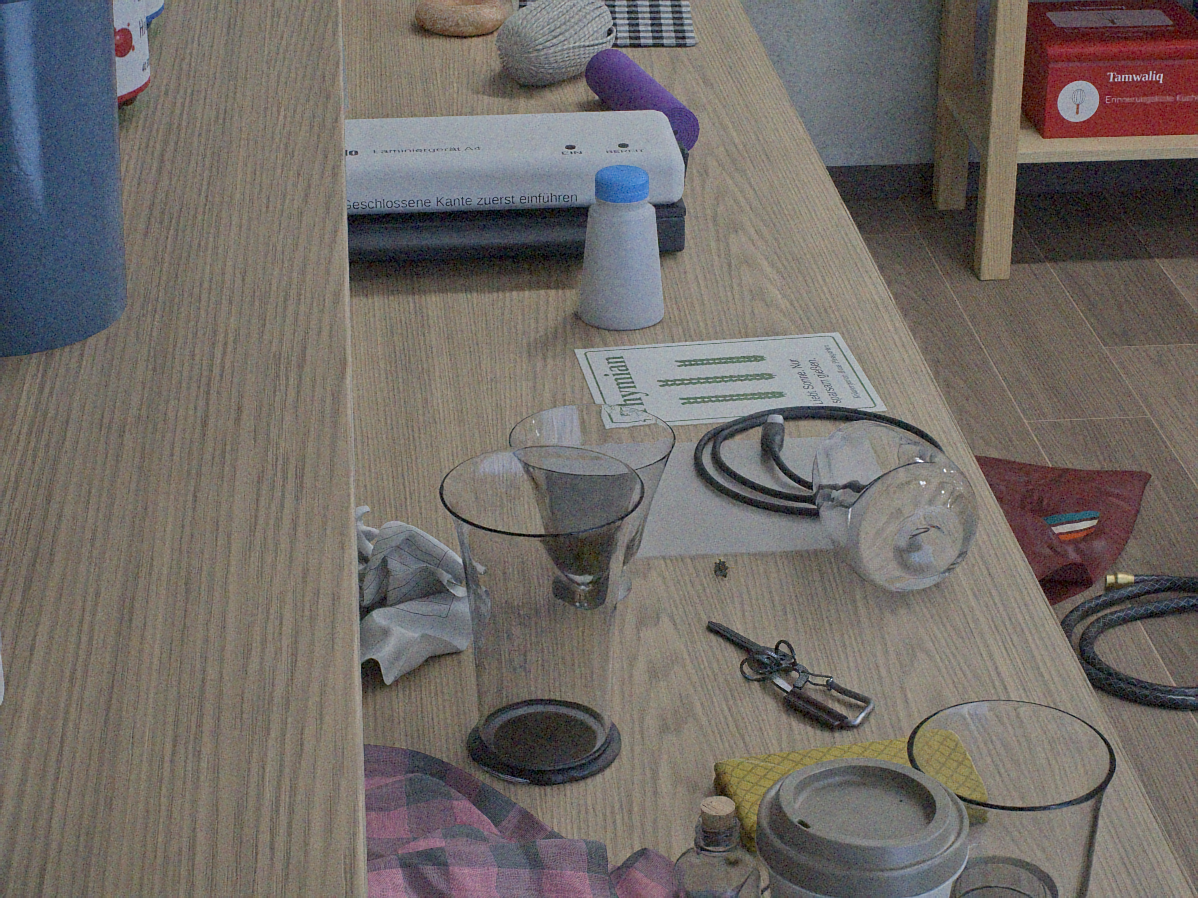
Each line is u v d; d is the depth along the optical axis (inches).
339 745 24.05
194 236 35.59
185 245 35.29
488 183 78.62
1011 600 60.94
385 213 78.96
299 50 43.16
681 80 95.96
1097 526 137.56
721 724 56.07
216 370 31.59
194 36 43.88
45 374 31.49
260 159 38.37
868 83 182.22
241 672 25.22
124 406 30.67
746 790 52.50
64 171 31.38
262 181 37.53
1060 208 183.70
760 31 179.92
